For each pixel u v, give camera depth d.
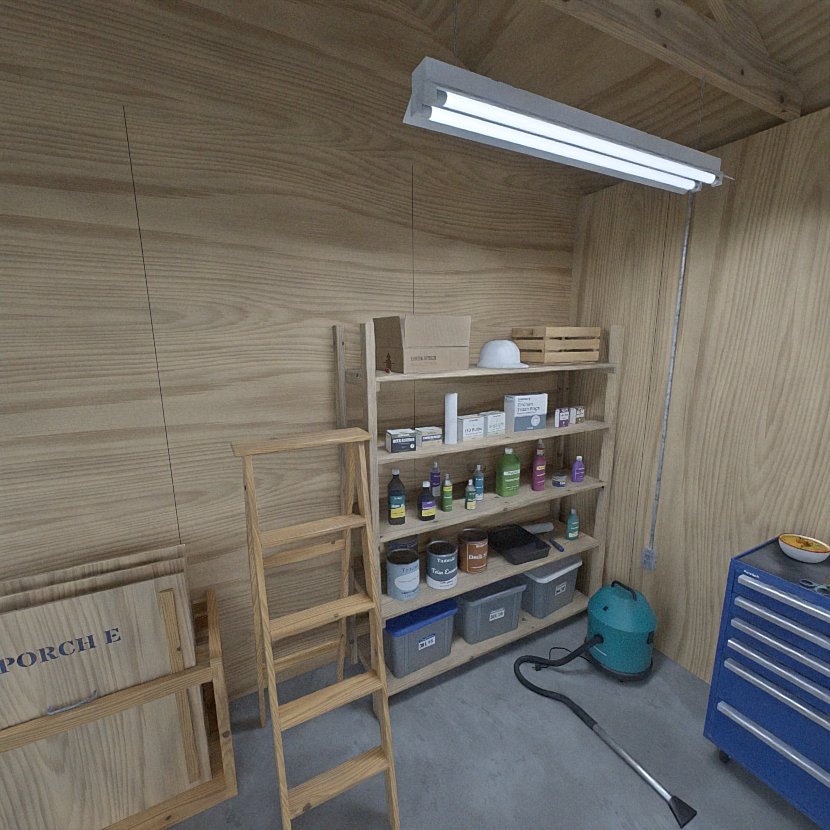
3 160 1.423
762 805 1.642
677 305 2.138
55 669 1.364
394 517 1.976
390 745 1.533
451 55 2.098
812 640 1.403
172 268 1.701
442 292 2.306
